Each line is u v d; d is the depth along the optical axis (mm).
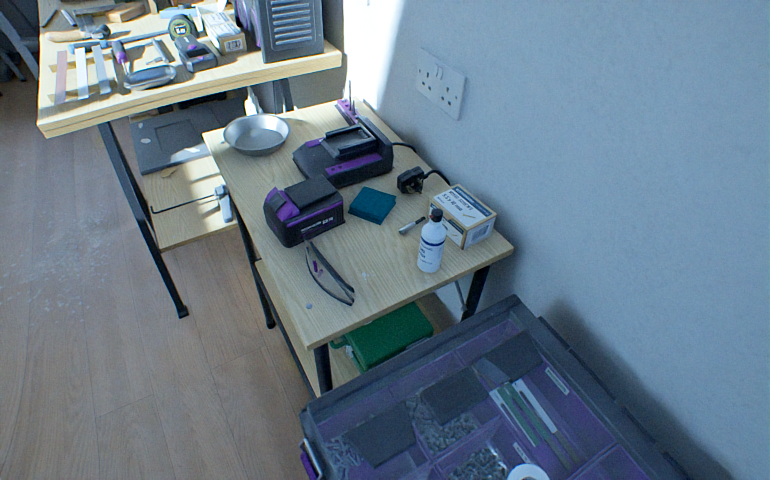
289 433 1246
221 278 1641
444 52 771
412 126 957
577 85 552
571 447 606
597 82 524
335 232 755
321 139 879
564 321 730
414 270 700
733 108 394
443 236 644
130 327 1468
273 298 1153
